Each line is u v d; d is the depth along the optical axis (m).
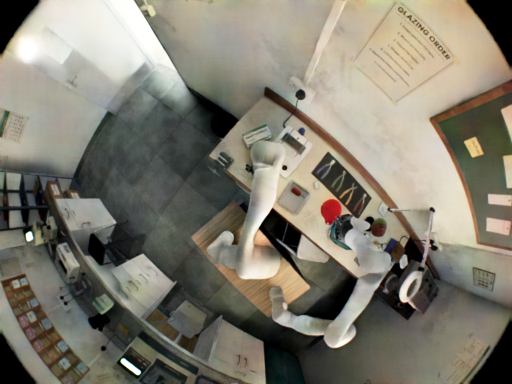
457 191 0.328
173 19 0.587
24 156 0.659
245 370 1.061
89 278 0.902
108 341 0.755
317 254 1.116
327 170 0.884
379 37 0.225
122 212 1.794
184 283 1.769
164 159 1.798
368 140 0.635
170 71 1.823
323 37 0.344
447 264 0.611
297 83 0.622
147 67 1.694
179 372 0.720
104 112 1.686
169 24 0.651
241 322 1.752
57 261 0.776
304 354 1.608
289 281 1.048
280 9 0.327
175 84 1.817
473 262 0.324
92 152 1.819
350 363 0.994
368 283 0.373
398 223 0.884
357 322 1.416
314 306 1.745
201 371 0.877
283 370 1.256
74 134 1.383
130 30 1.009
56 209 0.919
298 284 1.047
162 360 0.737
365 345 1.056
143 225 1.788
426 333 0.563
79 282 0.852
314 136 0.901
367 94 0.438
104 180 1.806
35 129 0.701
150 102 1.817
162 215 1.786
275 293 0.953
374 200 0.890
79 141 1.535
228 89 1.179
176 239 1.780
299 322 0.588
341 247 0.887
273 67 0.655
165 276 1.669
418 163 0.463
